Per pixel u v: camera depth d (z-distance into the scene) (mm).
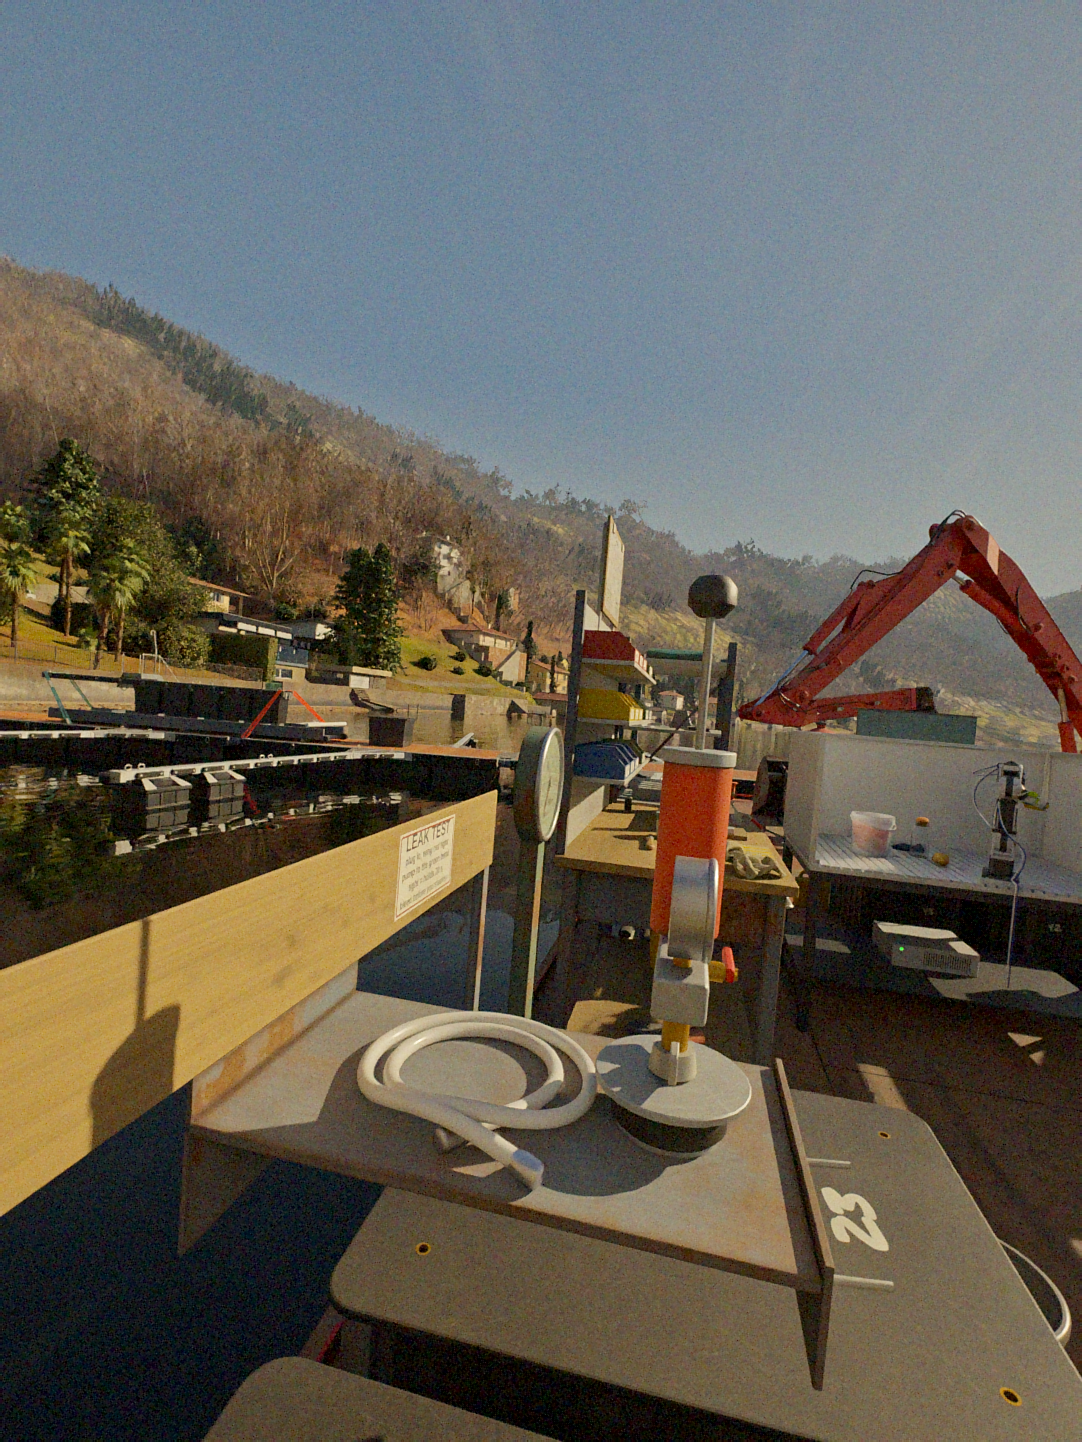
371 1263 709
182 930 485
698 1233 442
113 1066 434
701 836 566
